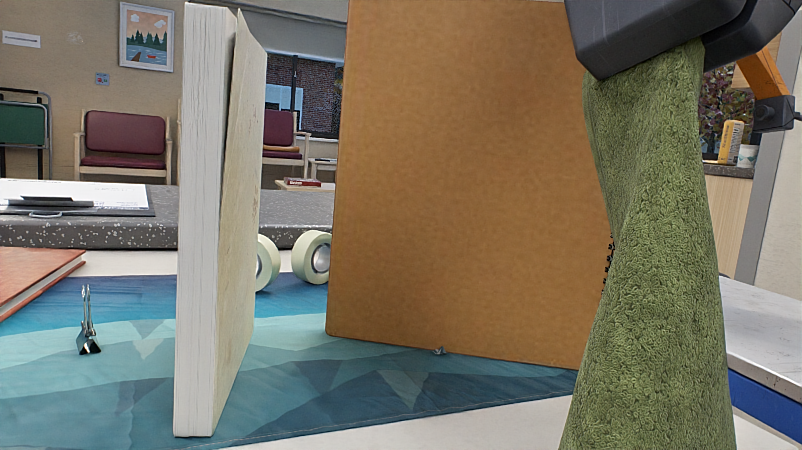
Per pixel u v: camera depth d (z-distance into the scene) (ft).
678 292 0.623
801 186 4.248
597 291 1.267
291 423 0.955
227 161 0.837
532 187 1.252
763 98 1.915
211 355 0.860
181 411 0.869
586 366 0.663
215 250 0.832
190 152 0.802
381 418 1.001
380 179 1.298
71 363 1.104
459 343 1.332
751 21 0.616
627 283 0.640
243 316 1.158
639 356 0.622
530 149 1.240
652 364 0.619
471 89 1.238
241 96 0.940
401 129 1.274
